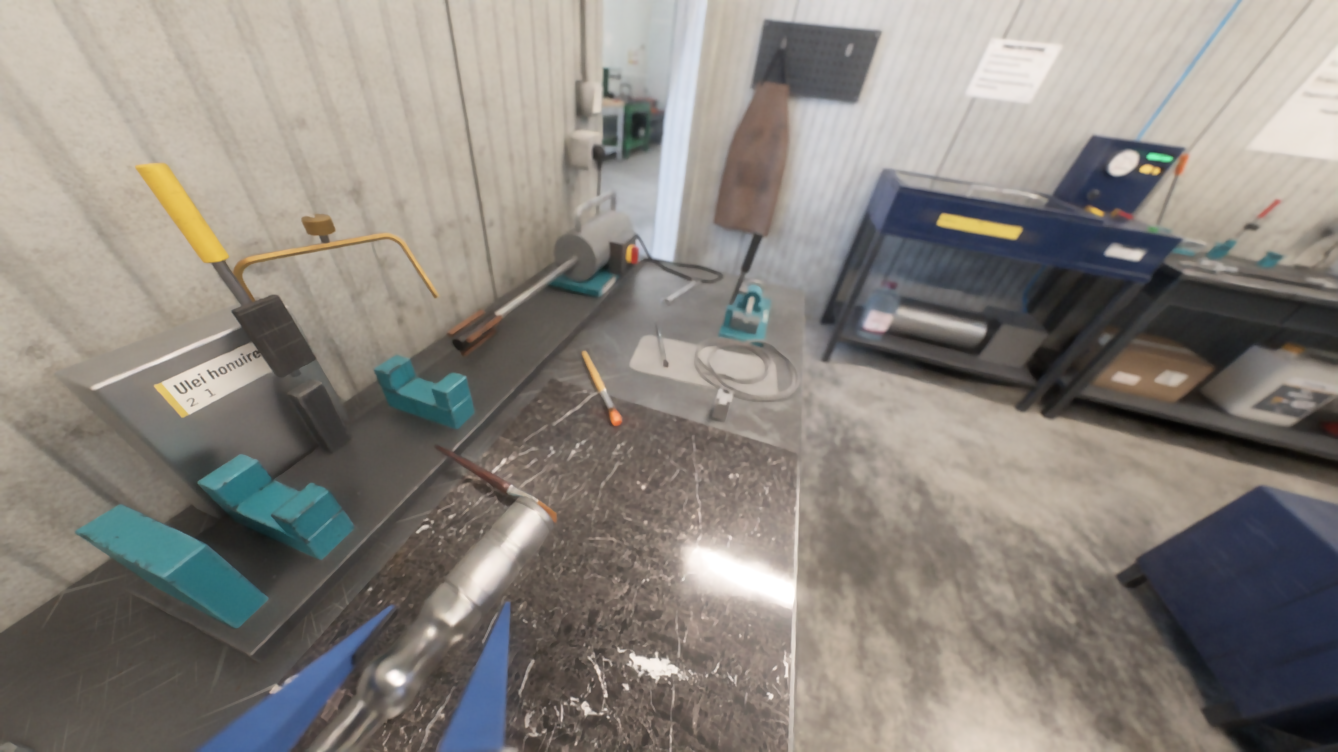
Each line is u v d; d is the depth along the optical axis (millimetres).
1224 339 2234
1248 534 1155
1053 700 1143
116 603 371
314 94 480
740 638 400
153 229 384
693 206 2734
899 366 2499
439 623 175
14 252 316
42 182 319
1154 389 2091
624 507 505
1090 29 1767
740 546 479
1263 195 1883
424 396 549
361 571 415
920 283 2560
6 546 350
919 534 1539
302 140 480
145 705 319
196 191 405
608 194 957
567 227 1159
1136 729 1108
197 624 348
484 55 707
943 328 2271
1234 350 2247
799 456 608
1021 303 2446
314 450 503
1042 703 1135
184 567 298
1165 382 2057
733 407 683
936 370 2507
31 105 306
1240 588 1141
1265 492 1144
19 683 321
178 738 306
